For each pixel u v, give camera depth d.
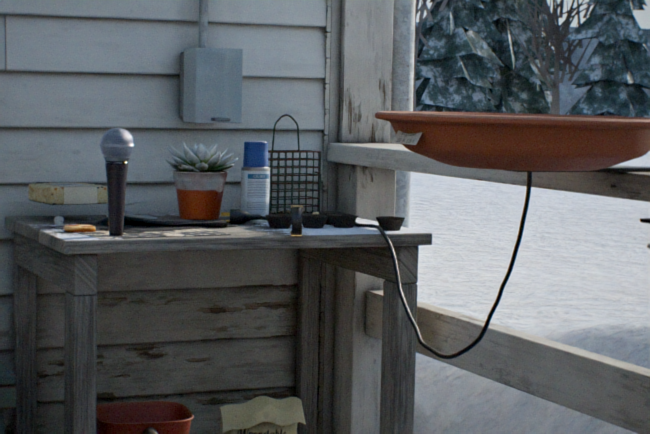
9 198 2.736
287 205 2.967
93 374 2.354
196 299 2.908
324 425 3.038
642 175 2.009
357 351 2.938
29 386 2.745
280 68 2.932
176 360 2.899
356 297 2.926
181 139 2.868
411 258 2.572
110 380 2.844
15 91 2.722
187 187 2.706
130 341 2.850
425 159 2.584
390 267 2.597
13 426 2.775
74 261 2.327
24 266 2.658
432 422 3.124
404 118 1.884
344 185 2.958
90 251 2.322
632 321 3.001
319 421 3.032
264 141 2.688
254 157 2.676
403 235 2.549
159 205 2.856
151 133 2.844
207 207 2.715
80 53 2.764
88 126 2.780
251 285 2.946
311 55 2.961
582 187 2.140
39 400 2.786
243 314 2.947
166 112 2.843
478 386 3.097
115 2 2.783
